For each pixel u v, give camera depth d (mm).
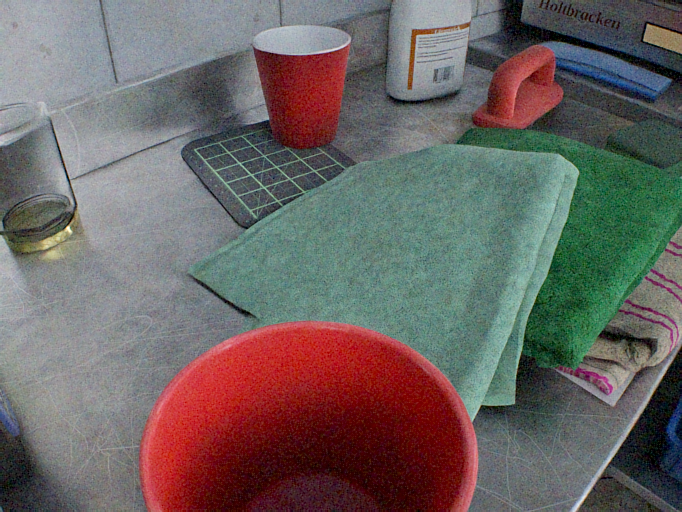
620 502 1118
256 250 390
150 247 399
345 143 528
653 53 698
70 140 460
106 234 412
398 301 327
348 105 601
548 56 521
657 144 474
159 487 159
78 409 285
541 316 289
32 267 381
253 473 234
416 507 205
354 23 640
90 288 363
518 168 332
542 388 299
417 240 339
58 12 414
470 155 366
